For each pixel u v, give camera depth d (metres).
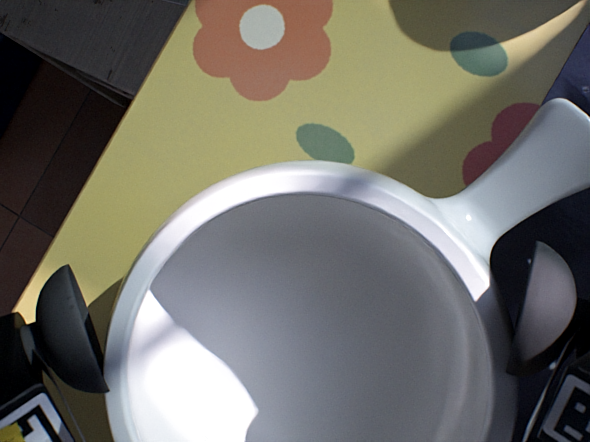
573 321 0.121
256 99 0.194
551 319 0.115
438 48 0.188
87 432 0.195
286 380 0.180
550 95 0.182
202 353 0.183
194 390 0.181
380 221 0.173
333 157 0.190
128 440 0.135
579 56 0.182
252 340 0.182
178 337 0.181
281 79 0.194
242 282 0.183
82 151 0.993
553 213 0.180
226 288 0.184
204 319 0.184
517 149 0.141
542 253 0.122
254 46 0.195
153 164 0.197
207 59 0.197
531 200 0.141
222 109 0.196
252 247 0.183
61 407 0.197
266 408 0.180
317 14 0.194
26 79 0.983
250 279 0.183
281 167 0.139
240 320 0.183
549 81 0.184
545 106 0.136
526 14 0.185
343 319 0.178
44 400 0.107
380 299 0.177
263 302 0.182
